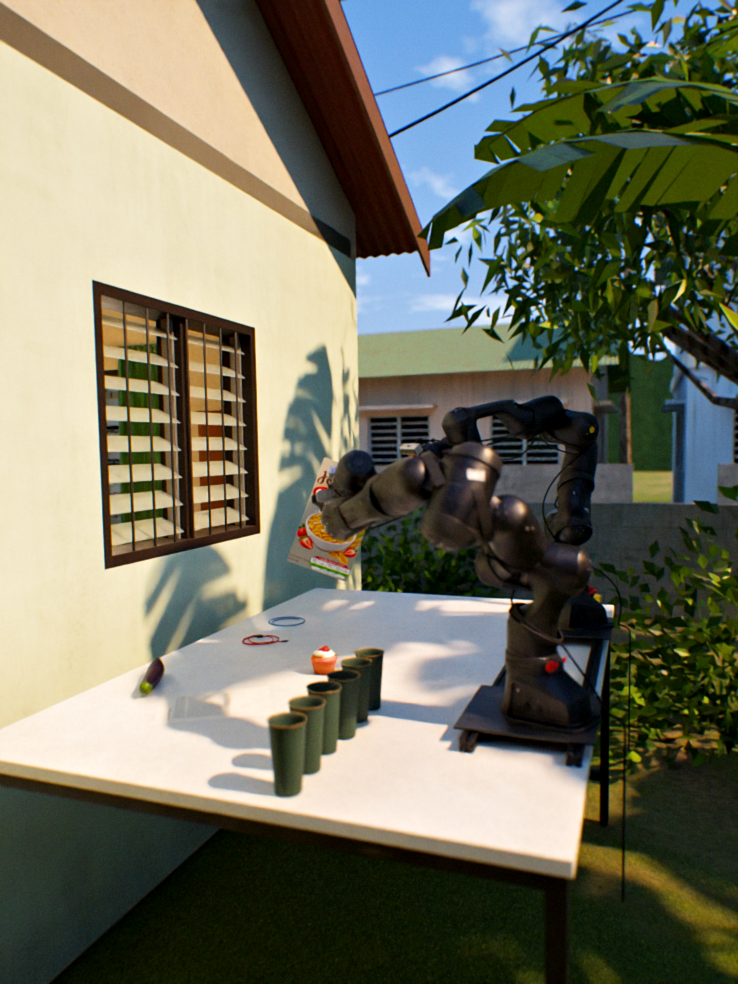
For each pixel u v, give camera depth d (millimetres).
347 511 1611
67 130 2131
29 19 1995
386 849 1245
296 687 1961
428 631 2533
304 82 3494
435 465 1412
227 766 1479
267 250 3255
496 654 2242
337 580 4047
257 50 3149
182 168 2656
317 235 3743
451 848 1193
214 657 2255
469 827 1228
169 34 2574
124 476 2463
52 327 2087
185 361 2724
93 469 2250
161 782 1412
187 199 2688
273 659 2224
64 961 2165
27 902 2031
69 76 2135
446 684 1967
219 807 1345
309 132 3639
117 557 2358
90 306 2228
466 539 1364
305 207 3608
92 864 2270
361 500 1553
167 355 2605
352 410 4219
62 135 2113
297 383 3552
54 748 1581
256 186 3157
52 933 2119
